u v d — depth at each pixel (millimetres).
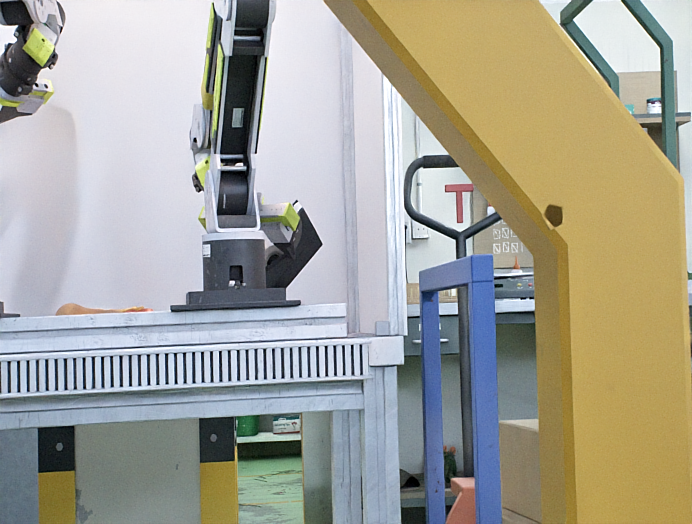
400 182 1915
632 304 280
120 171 2467
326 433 6269
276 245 2143
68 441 2778
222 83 1885
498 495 1713
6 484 3464
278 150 2499
